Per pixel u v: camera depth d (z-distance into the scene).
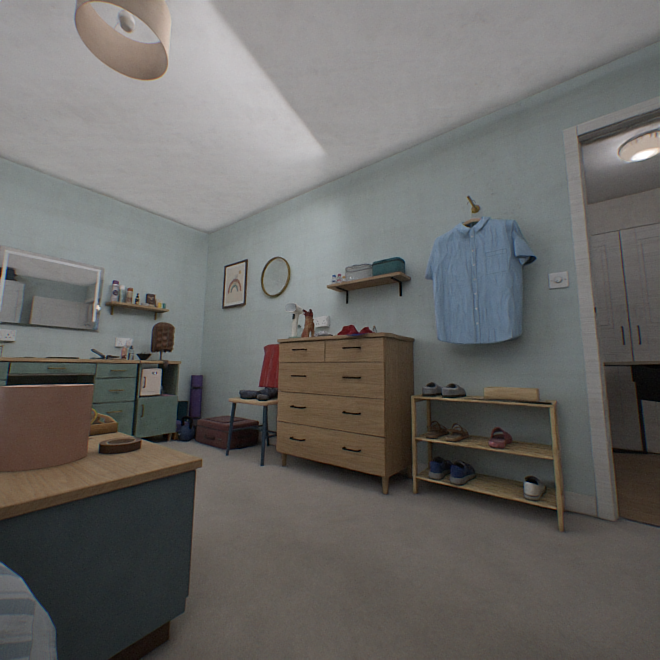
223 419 3.007
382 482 1.820
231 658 0.782
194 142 2.366
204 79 1.846
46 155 2.529
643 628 0.885
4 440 0.794
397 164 2.455
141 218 3.382
